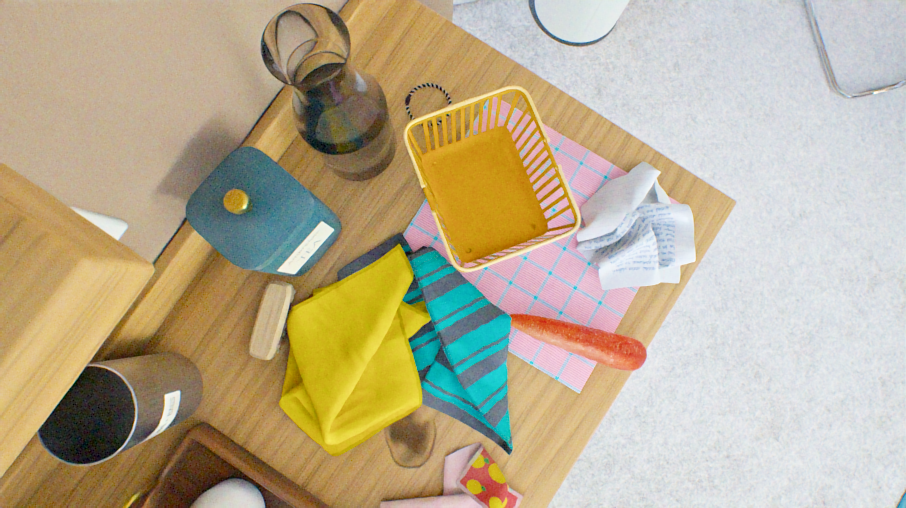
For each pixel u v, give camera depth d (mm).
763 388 1373
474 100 437
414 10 537
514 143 504
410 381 479
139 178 369
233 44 373
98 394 449
